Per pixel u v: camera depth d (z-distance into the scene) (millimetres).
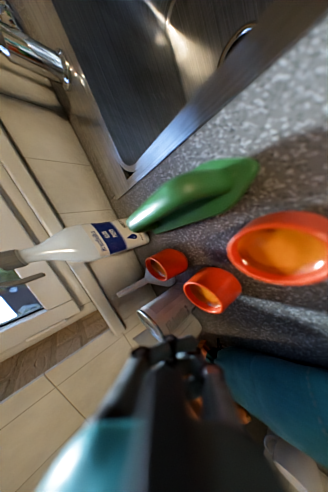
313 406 120
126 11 258
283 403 135
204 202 126
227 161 98
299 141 92
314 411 118
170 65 330
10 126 243
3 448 213
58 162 287
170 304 226
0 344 292
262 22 80
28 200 244
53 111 287
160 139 163
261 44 84
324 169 90
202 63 306
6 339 298
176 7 295
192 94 346
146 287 410
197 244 203
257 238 97
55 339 342
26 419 231
